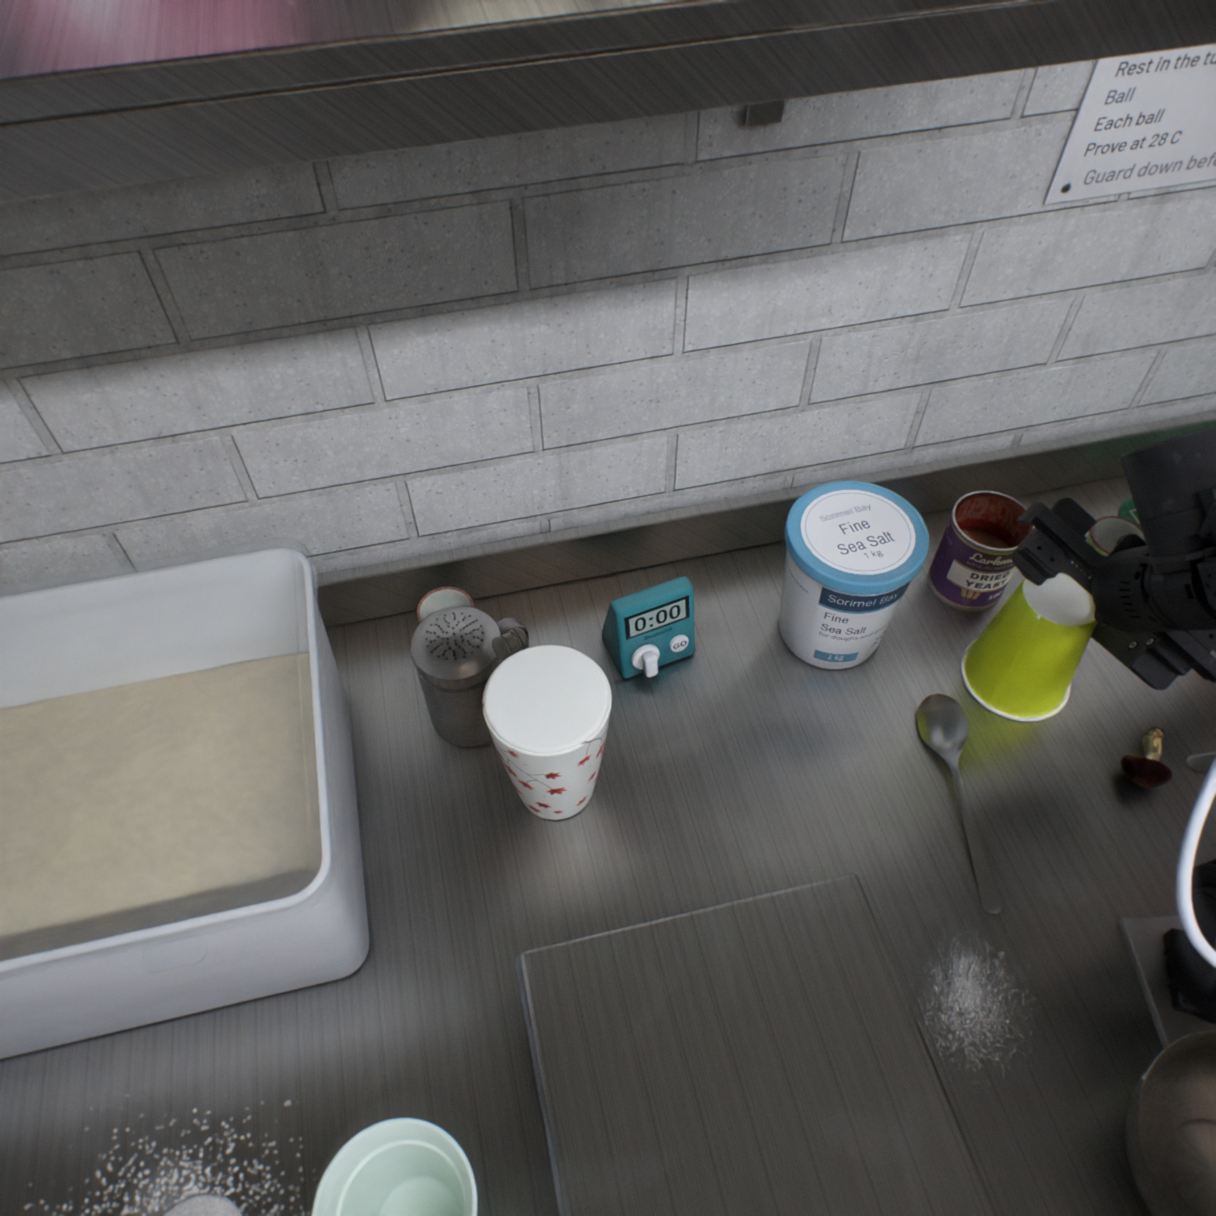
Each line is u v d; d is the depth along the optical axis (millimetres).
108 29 288
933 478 904
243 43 281
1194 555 551
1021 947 695
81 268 584
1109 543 879
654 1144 561
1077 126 662
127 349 633
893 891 721
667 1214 541
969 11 316
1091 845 740
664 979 617
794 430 836
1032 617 737
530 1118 633
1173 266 788
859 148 641
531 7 293
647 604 786
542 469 803
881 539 755
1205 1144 617
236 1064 655
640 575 905
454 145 578
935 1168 552
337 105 294
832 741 797
